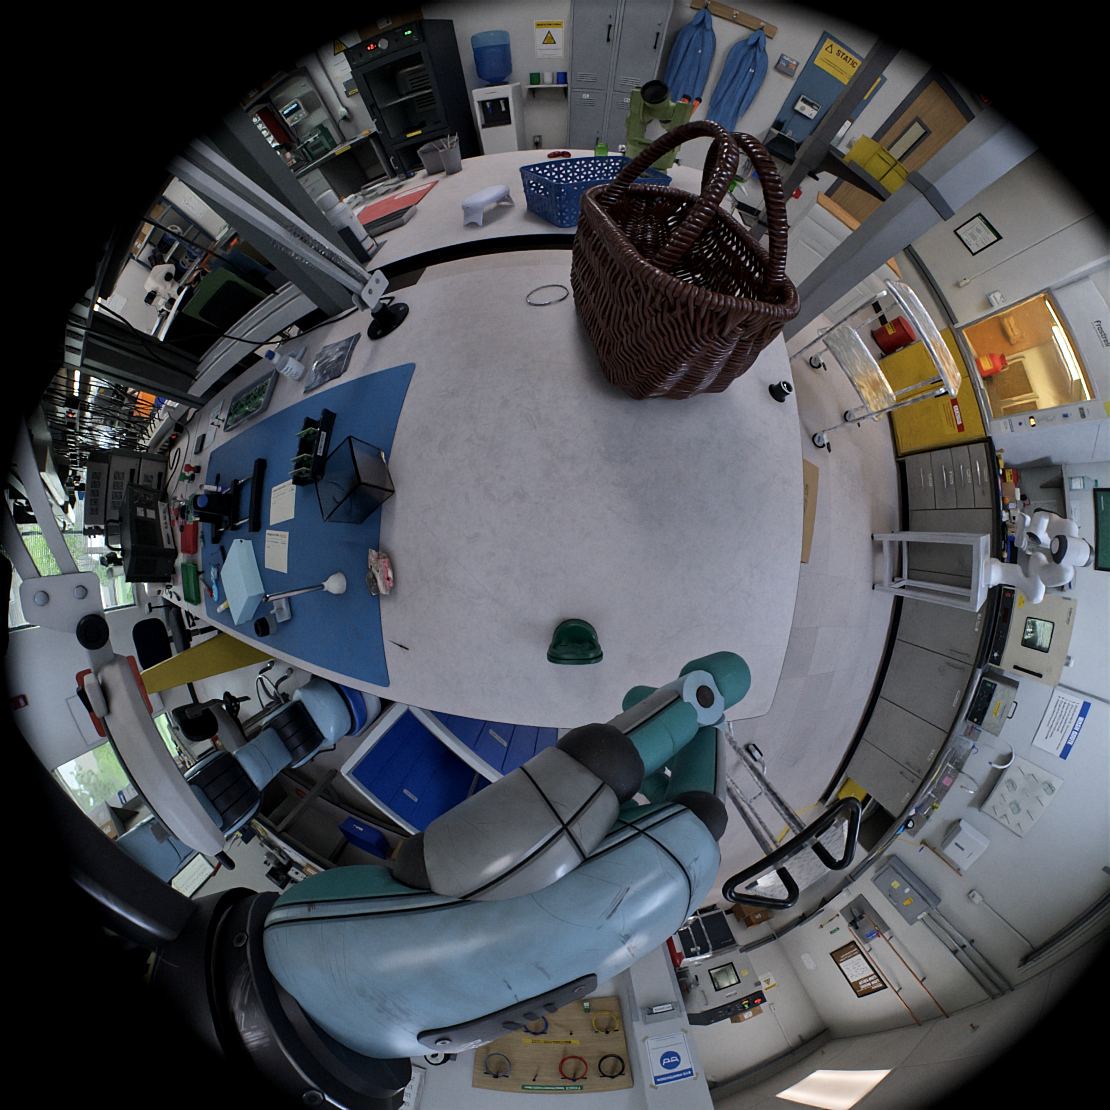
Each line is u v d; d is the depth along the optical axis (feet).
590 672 1.147
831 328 1.900
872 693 5.060
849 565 4.327
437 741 3.104
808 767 5.051
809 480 2.244
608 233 0.327
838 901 3.236
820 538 4.147
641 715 0.252
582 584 1.096
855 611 4.506
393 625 1.018
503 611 1.073
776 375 1.062
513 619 1.082
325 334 0.642
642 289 0.428
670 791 0.229
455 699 1.095
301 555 0.879
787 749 4.769
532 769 0.184
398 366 0.828
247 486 0.697
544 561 1.067
